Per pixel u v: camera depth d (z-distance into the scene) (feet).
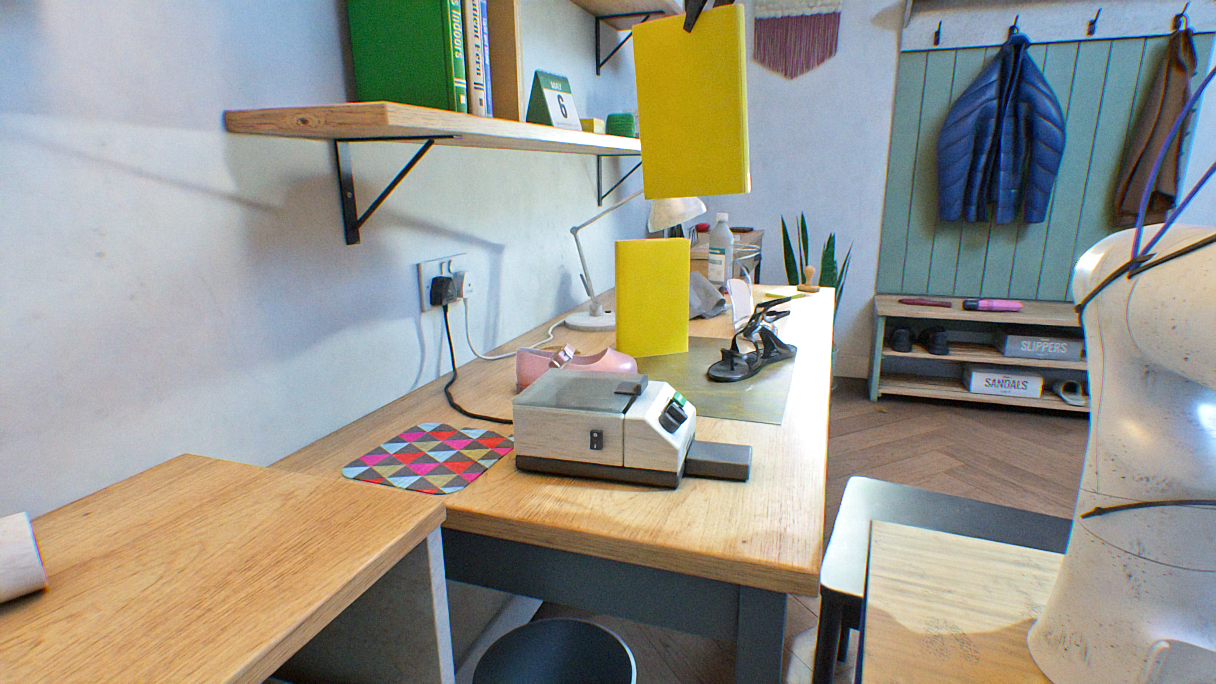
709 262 6.322
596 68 5.777
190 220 2.264
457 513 2.256
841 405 9.939
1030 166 9.182
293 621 1.390
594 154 5.823
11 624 1.389
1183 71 8.423
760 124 10.740
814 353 4.084
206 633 1.356
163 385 2.217
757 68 10.535
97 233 1.982
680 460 2.326
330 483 2.009
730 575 1.963
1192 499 1.525
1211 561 1.548
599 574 2.285
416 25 2.706
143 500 1.915
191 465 2.144
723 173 2.691
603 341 4.424
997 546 2.465
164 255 2.186
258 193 2.521
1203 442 1.545
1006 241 9.963
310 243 2.791
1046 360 9.303
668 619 2.238
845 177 10.524
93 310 1.988
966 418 9.377
